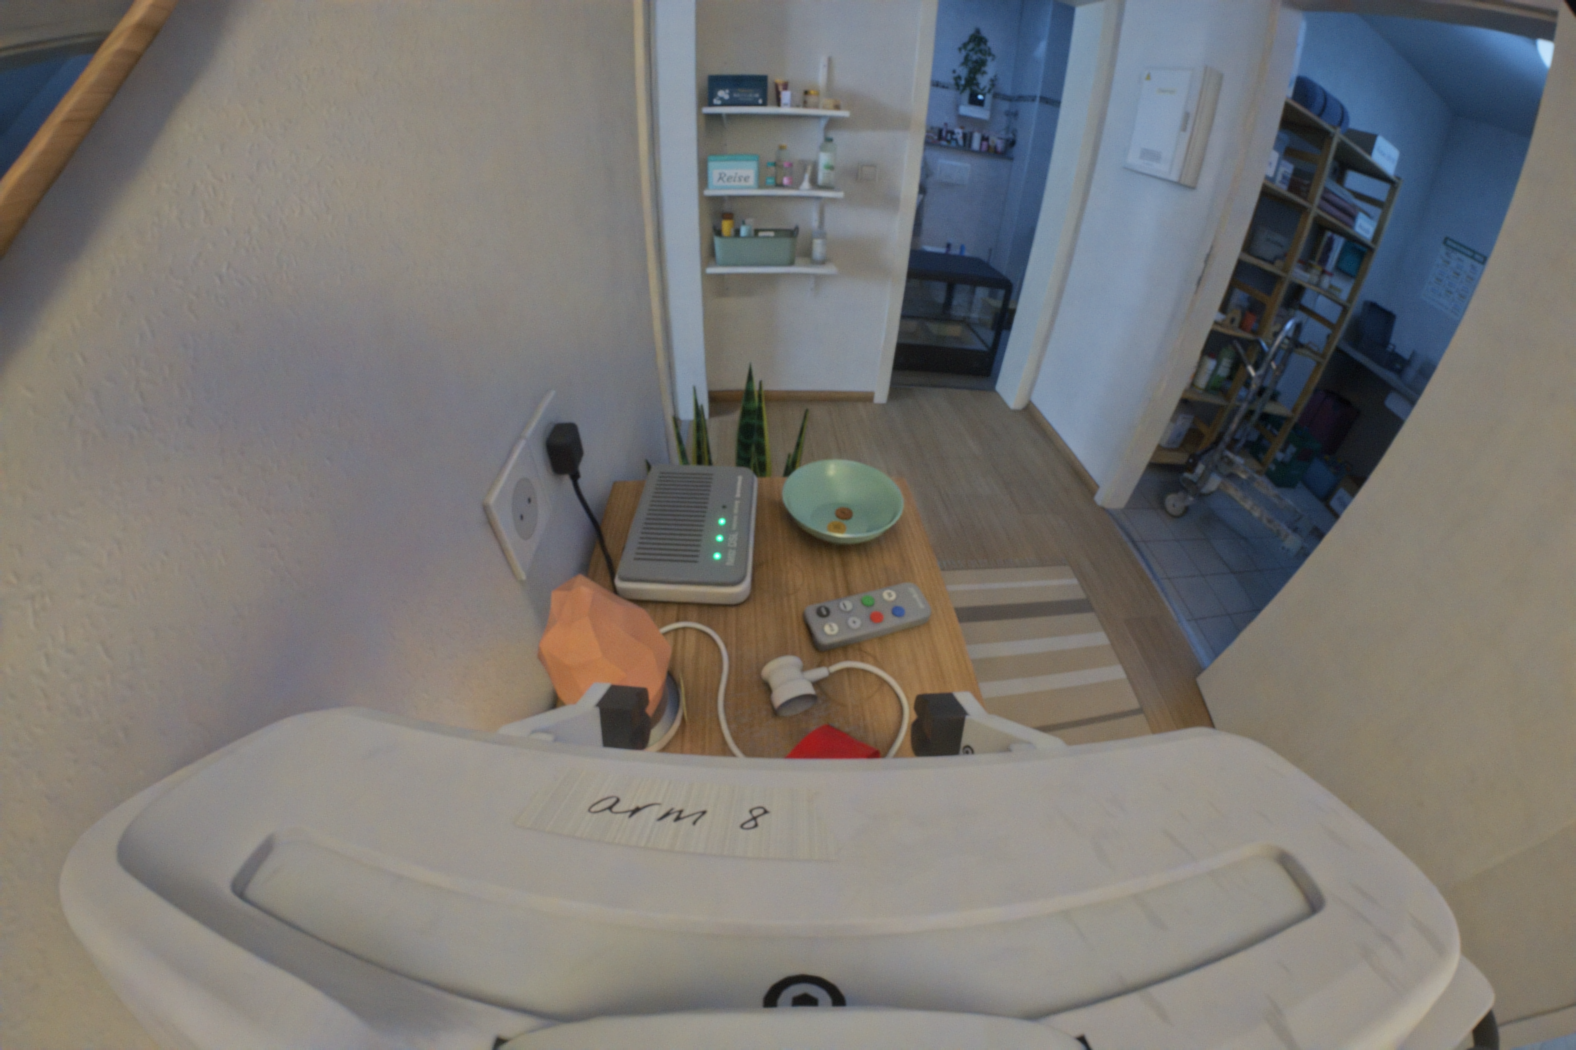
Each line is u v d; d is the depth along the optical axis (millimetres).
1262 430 2091
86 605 64
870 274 1995
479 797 63
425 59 178
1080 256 1862
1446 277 1195
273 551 144
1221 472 1885
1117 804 64
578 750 81
